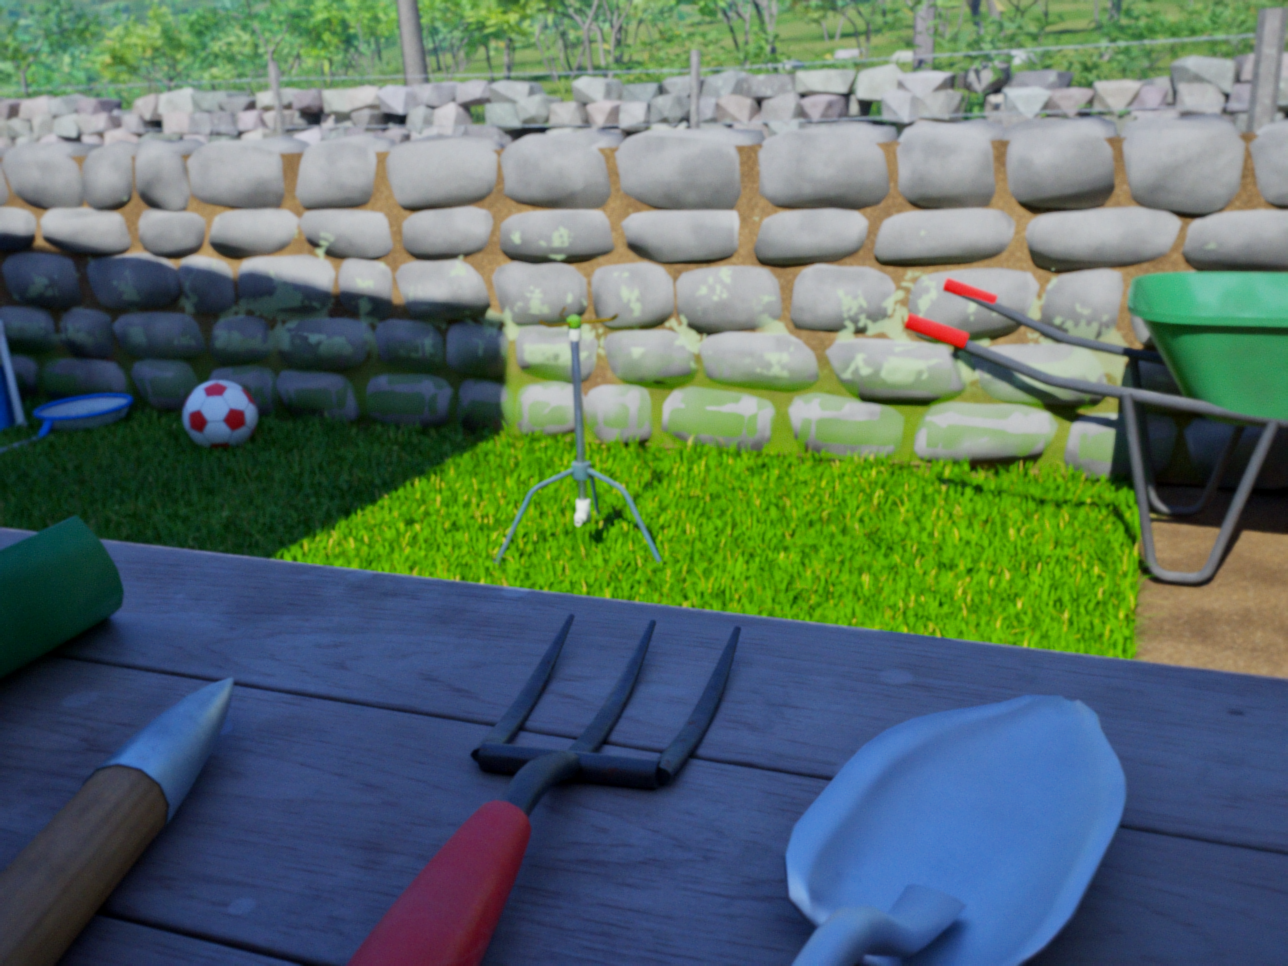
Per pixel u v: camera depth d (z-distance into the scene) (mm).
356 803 438
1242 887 377
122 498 3467
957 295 3171
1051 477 3347
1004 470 3409
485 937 340
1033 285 3325
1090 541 2884
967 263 3383
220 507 3407
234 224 4139
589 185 3680
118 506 3376
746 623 574
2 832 429
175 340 4375
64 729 498
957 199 3326
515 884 390
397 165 3888
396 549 3038
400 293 4033
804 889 358
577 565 2884
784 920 369
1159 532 3034
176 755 427
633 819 423
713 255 3605
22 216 4467
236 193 4114
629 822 421
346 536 3143
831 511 3199
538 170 3704
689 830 415
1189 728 469
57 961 363
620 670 532
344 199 3988
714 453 3626
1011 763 419
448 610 600
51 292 4489
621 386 3834
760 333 3641
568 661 542
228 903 387
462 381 4043
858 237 3447
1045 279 3324
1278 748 454
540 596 613
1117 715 480
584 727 485
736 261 3609
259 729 492
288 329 4207
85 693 528
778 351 3609
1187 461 3327
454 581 635
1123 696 495
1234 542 2953
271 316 4232
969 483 3353
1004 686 506
